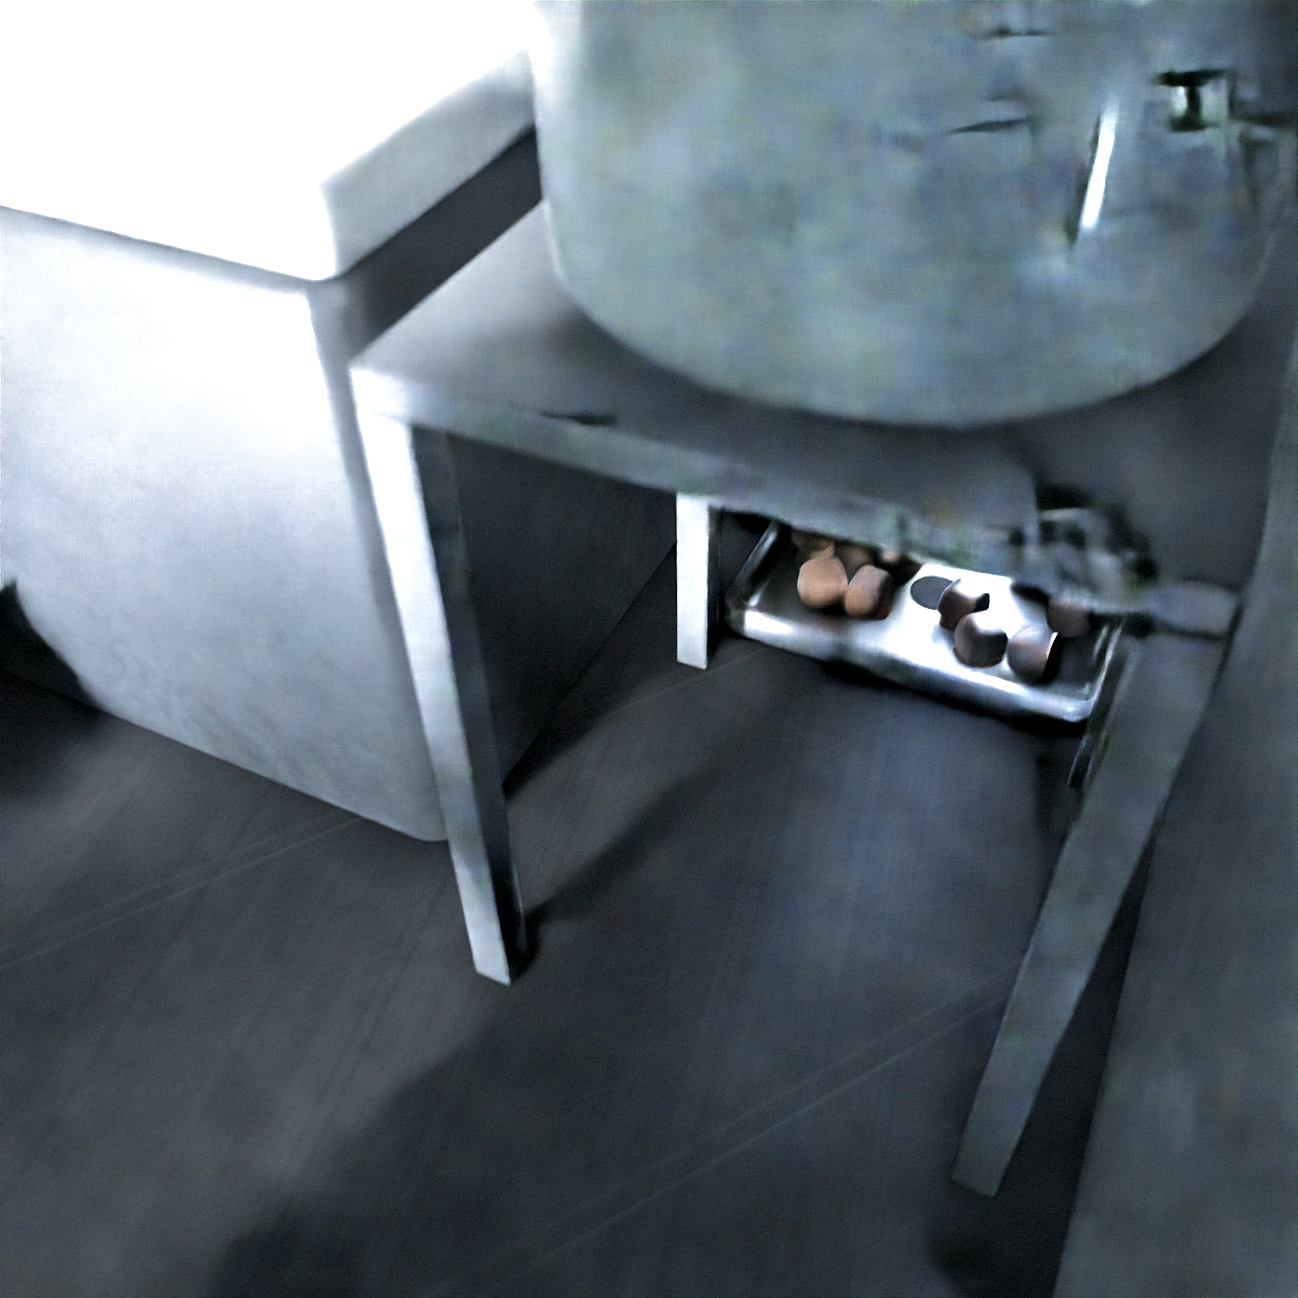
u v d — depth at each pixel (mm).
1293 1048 328
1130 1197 503
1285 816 434
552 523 836
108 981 784
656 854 845
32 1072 741
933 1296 641
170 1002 773
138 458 708
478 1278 652
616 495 925
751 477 425
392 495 516
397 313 604
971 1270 649
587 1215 674
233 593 756
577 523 874
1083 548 389
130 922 815
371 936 804
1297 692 488
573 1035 750
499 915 724
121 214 584
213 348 616
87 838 866
